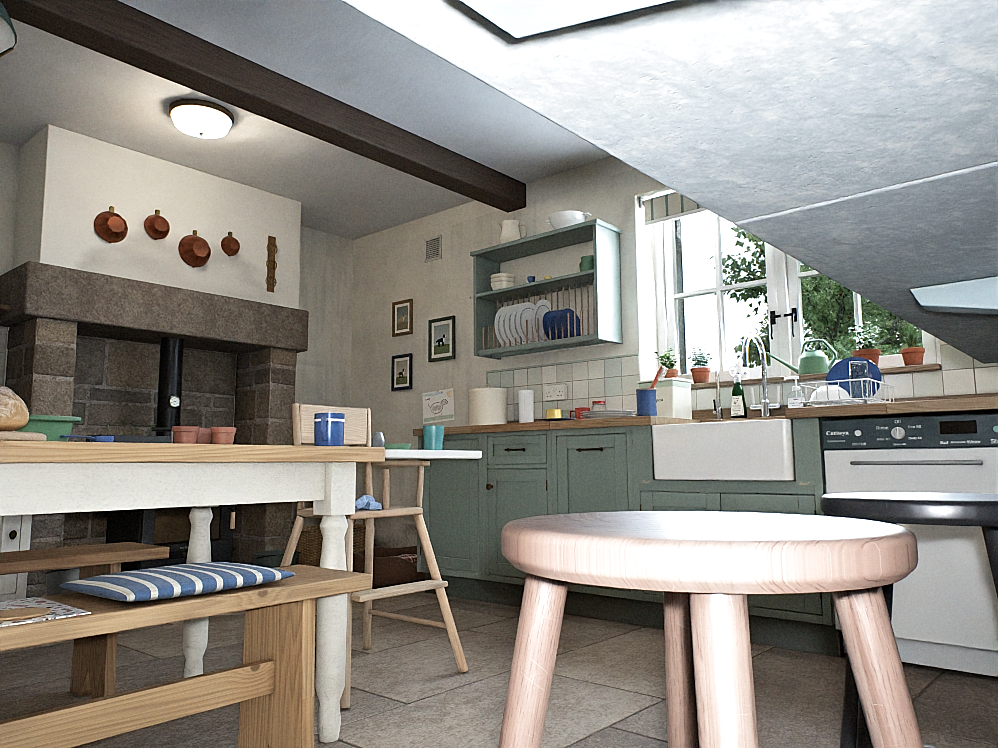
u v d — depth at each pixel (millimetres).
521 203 4605
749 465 2926
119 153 4082
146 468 1632
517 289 4338
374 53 3190
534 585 596
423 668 2598
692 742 703
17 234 4005
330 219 5303
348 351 5661
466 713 2122
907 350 3209
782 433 2851
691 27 318
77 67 3301
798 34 325
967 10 310
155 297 4128
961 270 723
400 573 4256
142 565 3821
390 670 2577
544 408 4395
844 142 433
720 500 3018
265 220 4730
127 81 3418
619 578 467
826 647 2761
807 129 416
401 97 3566
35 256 3786
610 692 2309
